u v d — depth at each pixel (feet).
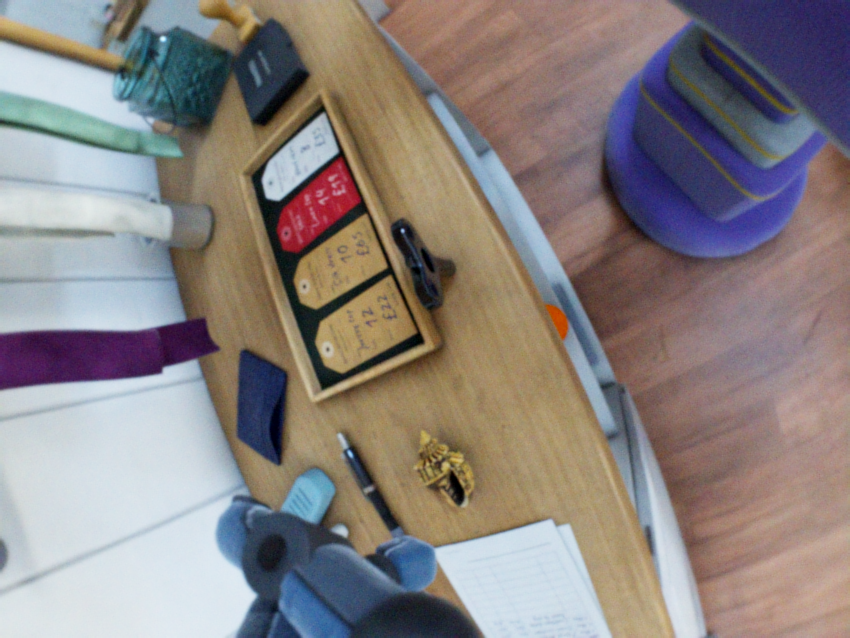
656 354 3.061
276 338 1.058
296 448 1.060
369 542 0.961
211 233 1.182
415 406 0.853
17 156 0.842
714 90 1.322
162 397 1.118
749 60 0.812
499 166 3.303
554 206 3.405
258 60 0.979
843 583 1.971
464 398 0.795
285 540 0.187
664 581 0.776
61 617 0.516
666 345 3.013
